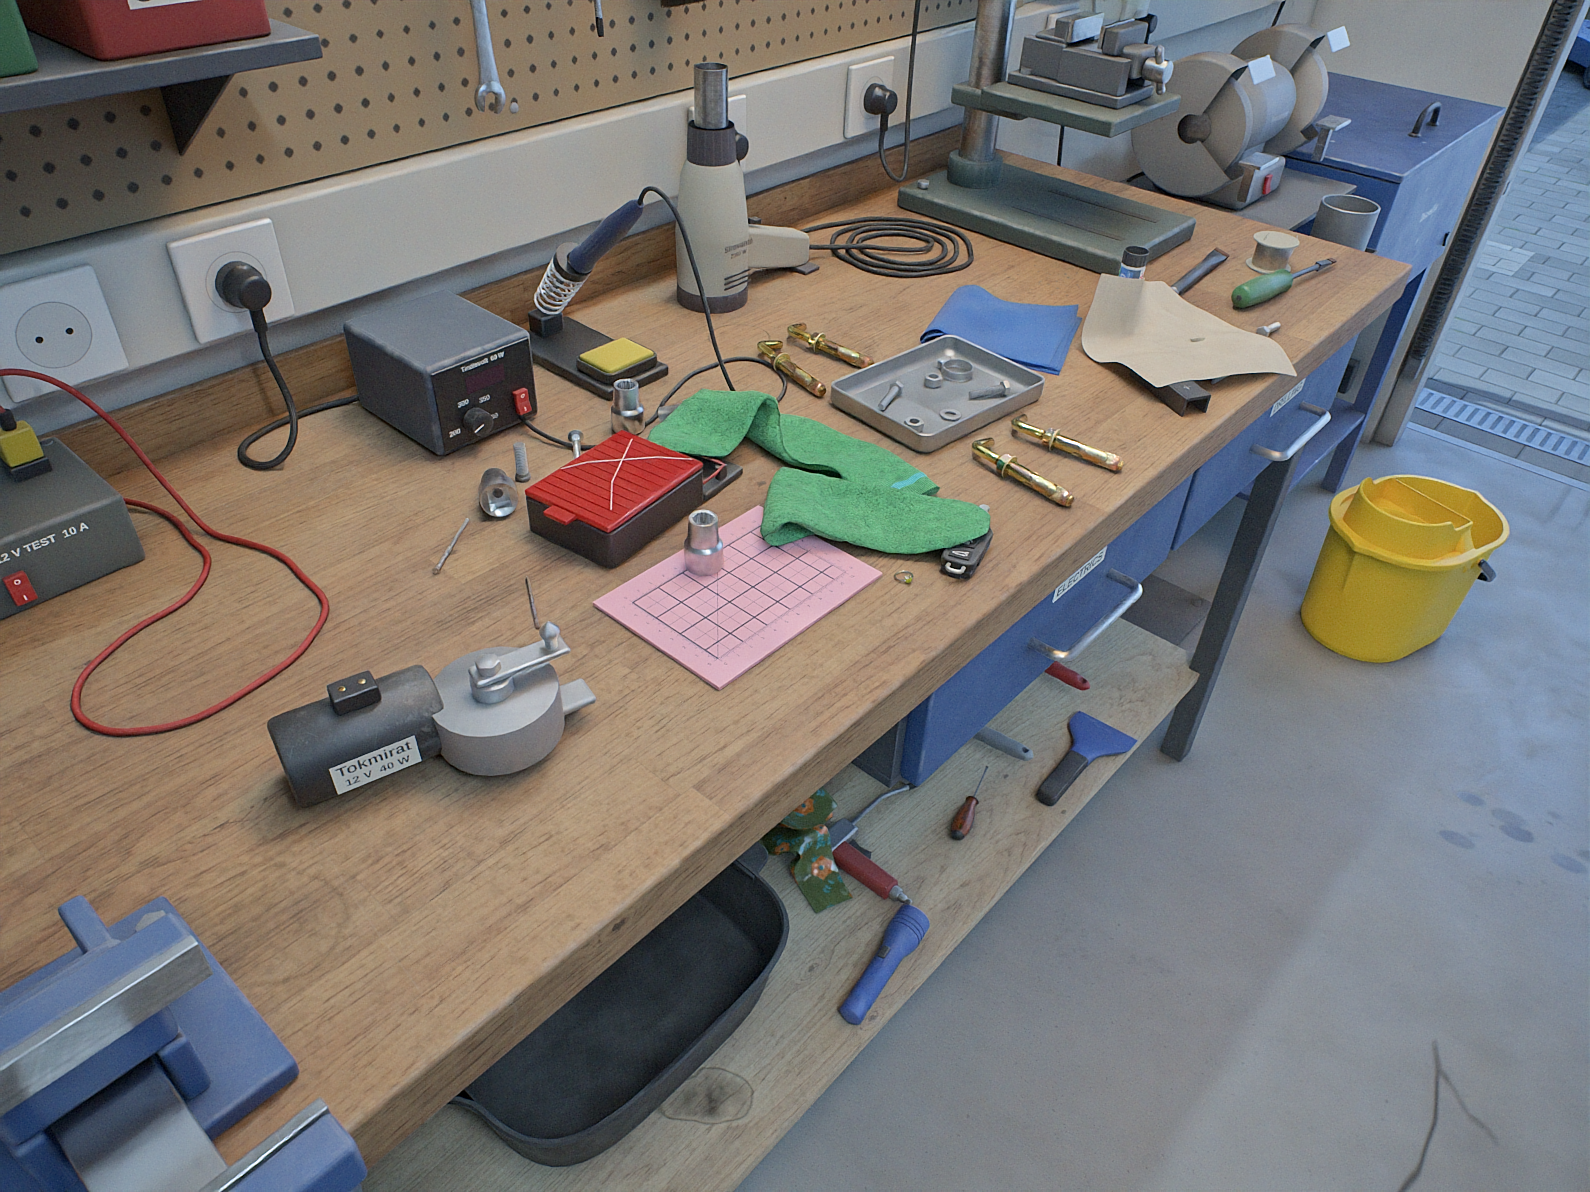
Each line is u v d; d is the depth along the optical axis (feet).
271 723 2.126
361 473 3.141
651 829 2.189
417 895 2.050
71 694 2.422
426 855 2.121
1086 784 5.388
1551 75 7.527
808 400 3.560
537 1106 4.054
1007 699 3.295
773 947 4.402
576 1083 4.126
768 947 4.480
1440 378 10.357
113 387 3.030
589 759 2.327
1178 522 3.901
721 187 3.782
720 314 4.037
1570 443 9.468
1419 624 6.971
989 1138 4.687
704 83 3.621
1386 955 5.455
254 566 2.794
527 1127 3.993
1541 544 8.281
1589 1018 5.225
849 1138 4.667
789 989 4.473
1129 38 4.250
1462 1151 4.714
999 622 2.852
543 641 2.289
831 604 2.738
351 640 2.591
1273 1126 4.770
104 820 2.159
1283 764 6.435
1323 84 5.632
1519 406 9.979
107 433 3.033
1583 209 14.221
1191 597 7.593
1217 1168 4.623
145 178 2.790
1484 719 6.787
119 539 2.722
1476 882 5.821
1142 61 4.243
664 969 4.509
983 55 4.630
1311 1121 4.793
